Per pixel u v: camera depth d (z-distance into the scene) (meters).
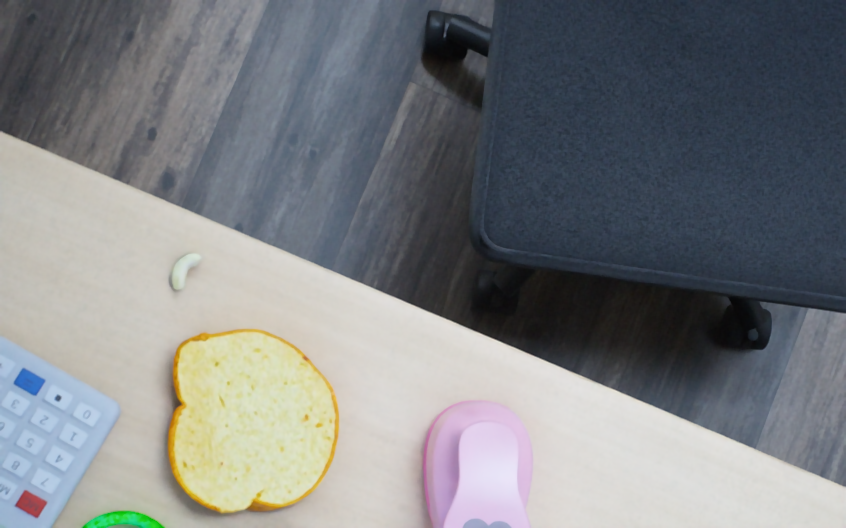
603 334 1.898
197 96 1.838
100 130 1.818
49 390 1.063
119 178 1.818
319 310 1.110
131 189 1.095
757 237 1.447
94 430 1.068
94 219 1.089
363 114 1.867
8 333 1.076
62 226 1.086
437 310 1.868
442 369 1.122
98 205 1.090
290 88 1.855
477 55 1.894
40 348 1.079
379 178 1.866
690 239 1.440
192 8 1.843
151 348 1.090
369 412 1.112
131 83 1.826
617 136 1.443
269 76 1.852
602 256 1.438
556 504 1.129
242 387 1.077
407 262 1.865
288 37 1.859
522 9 1.437
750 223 1.446
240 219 1.837
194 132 1.835
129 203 1.094
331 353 1.110
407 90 1.878
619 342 1.901
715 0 1.460
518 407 1.129
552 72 1.433
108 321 1.087
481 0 1.898
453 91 1.886
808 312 1.941
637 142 1.446
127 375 1.087
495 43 1.439
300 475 1.081
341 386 1.110
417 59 1.882
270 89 1.852
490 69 1.439
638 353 1.904
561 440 1.133
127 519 1.071
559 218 1.427
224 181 1.837
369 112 1.869
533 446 1.129
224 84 1.843
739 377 1.922
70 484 1.062
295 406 1.082
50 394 1.063
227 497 1.071
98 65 1.822
